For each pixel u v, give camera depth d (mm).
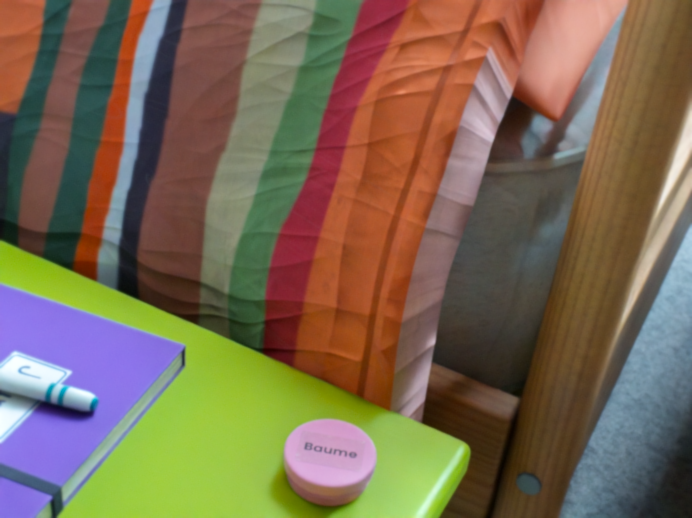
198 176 528
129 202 546
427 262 470
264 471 439
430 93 458
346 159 485
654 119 416
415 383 504
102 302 532
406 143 463
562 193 551
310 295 492
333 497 420
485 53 452
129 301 535
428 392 556
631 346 788
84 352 475
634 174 431
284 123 504
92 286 543
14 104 570
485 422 545
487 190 532
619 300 473
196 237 534
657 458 1009
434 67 461
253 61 505
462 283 563
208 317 546
